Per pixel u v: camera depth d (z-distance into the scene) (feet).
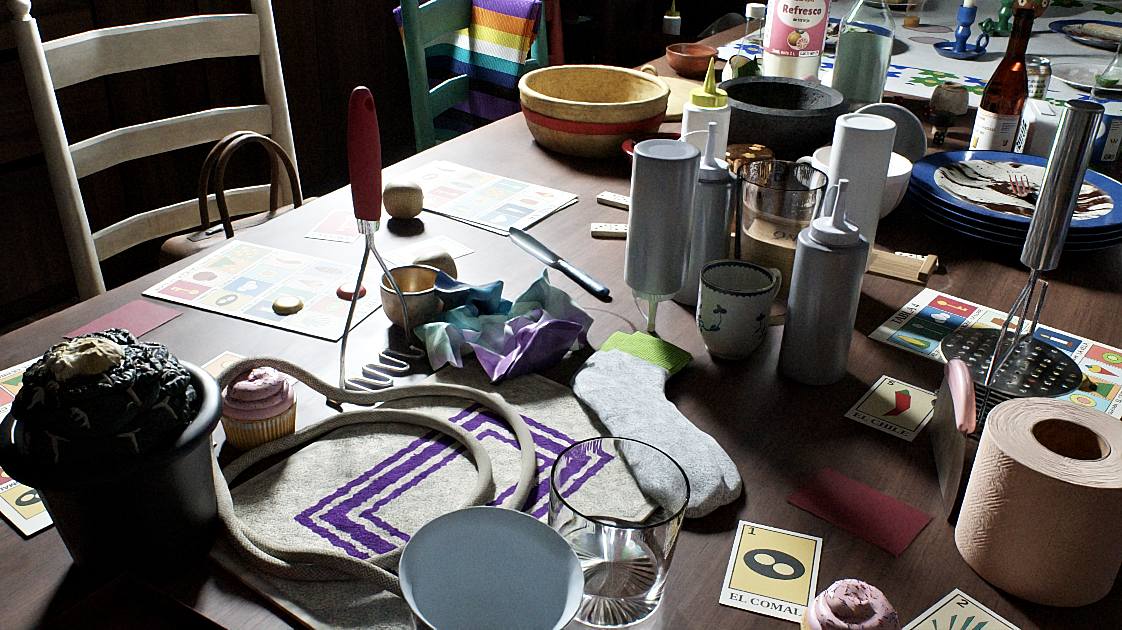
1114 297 3.623
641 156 2.937
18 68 7.509
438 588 1.894
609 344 3.126
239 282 3.462
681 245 3.045
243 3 9.122
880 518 2.463
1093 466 2.127
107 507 1.993
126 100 8.365
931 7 8.477
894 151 4.704
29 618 2.080
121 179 8.594
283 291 3.414
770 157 4.159
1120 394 3.016
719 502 2.454
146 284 3.437
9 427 2.042
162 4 8.408
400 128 11.505
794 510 2.483
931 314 3.438
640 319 3.342
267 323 3.213
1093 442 2.249
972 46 6.993
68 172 4.667
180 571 2.178
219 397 2.140
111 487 1.925
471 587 1.932
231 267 3.564
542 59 6.486
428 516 2.391
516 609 1.919
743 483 2.572
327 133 10.510
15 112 7.581
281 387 2.612
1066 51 7.168
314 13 9.907
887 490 2.568
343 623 2.081
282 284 3.460
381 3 10.671
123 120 8.392
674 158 2.912
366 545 2.294
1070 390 2.691
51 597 2.134
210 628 1.983
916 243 3.995
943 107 5.601
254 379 2.600
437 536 1.857
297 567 2.172
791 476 2.606
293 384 2.910
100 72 4.770
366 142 2.588
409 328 3.058
